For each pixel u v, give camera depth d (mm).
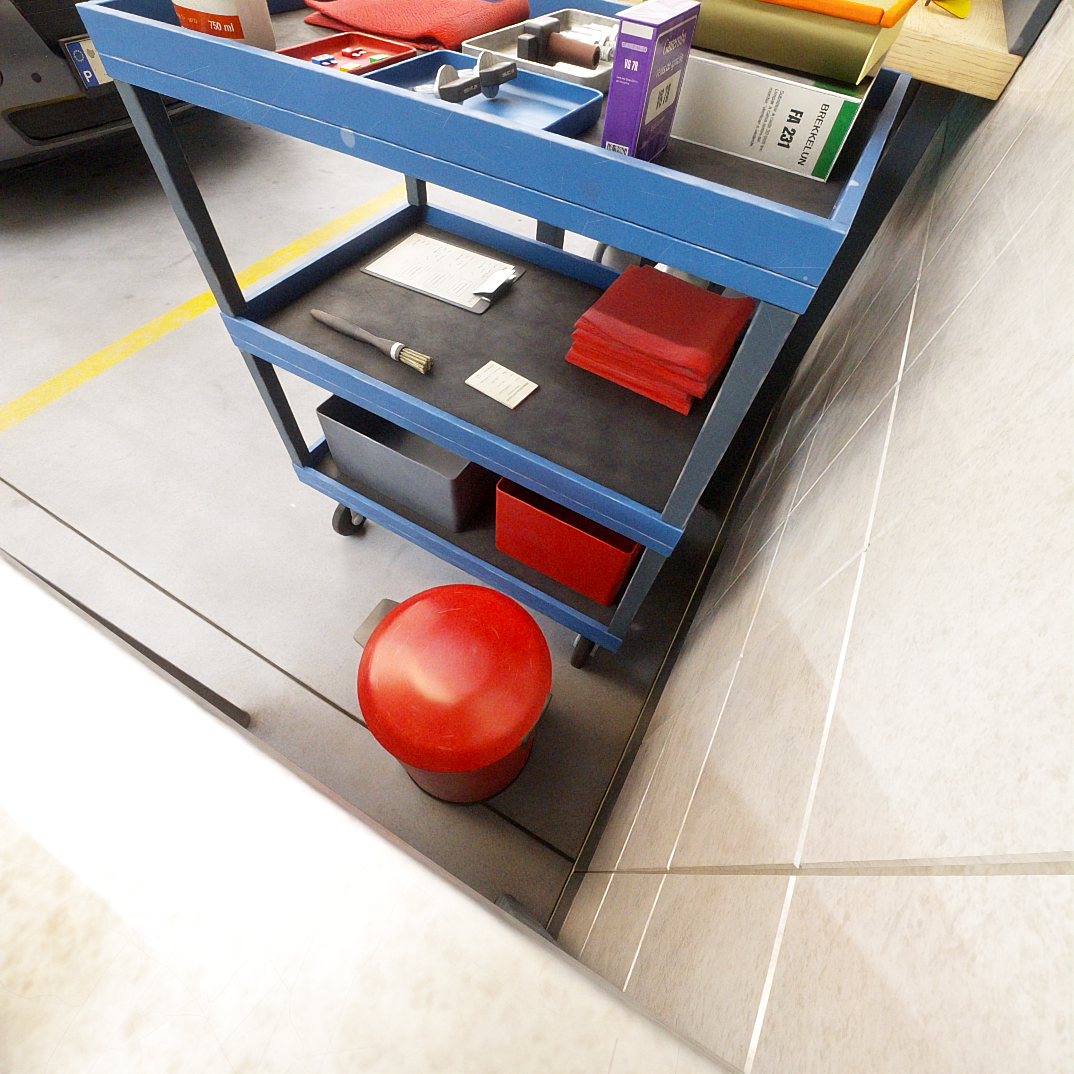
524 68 486
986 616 183
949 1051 118
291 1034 75
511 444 616
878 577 286
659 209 340
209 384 1410
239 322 706
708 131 439
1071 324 218
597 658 1055
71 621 108
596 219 365
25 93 1458
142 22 430
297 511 1198
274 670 988
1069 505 169
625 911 437
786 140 418
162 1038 73
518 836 866
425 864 91
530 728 621
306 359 689
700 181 321
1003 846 132
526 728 618
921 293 493
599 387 740
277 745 914
